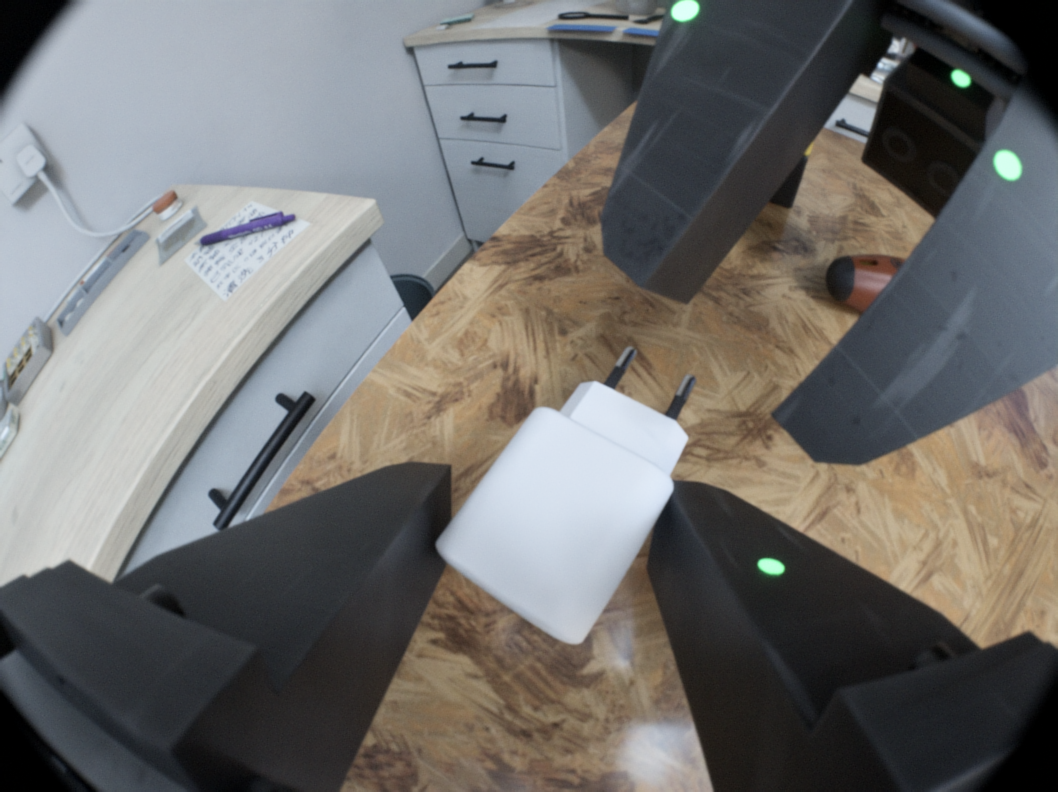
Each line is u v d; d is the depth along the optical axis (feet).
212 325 0.838
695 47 0.177
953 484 0.319
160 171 1.537
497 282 0.549
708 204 0.194
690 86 0.185
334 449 0.449
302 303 0.918
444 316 0.530
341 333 1.128
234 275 0.928
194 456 0.803
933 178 0.262
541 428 0.295
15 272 0.998
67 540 0.579
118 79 1.067
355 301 1.130
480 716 0.295
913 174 0.286
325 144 2.434
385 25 2.273
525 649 0.323
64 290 1.286
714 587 0.184
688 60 0.182
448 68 2.478
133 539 0.646
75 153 1.063
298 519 0.211
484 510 0.269
